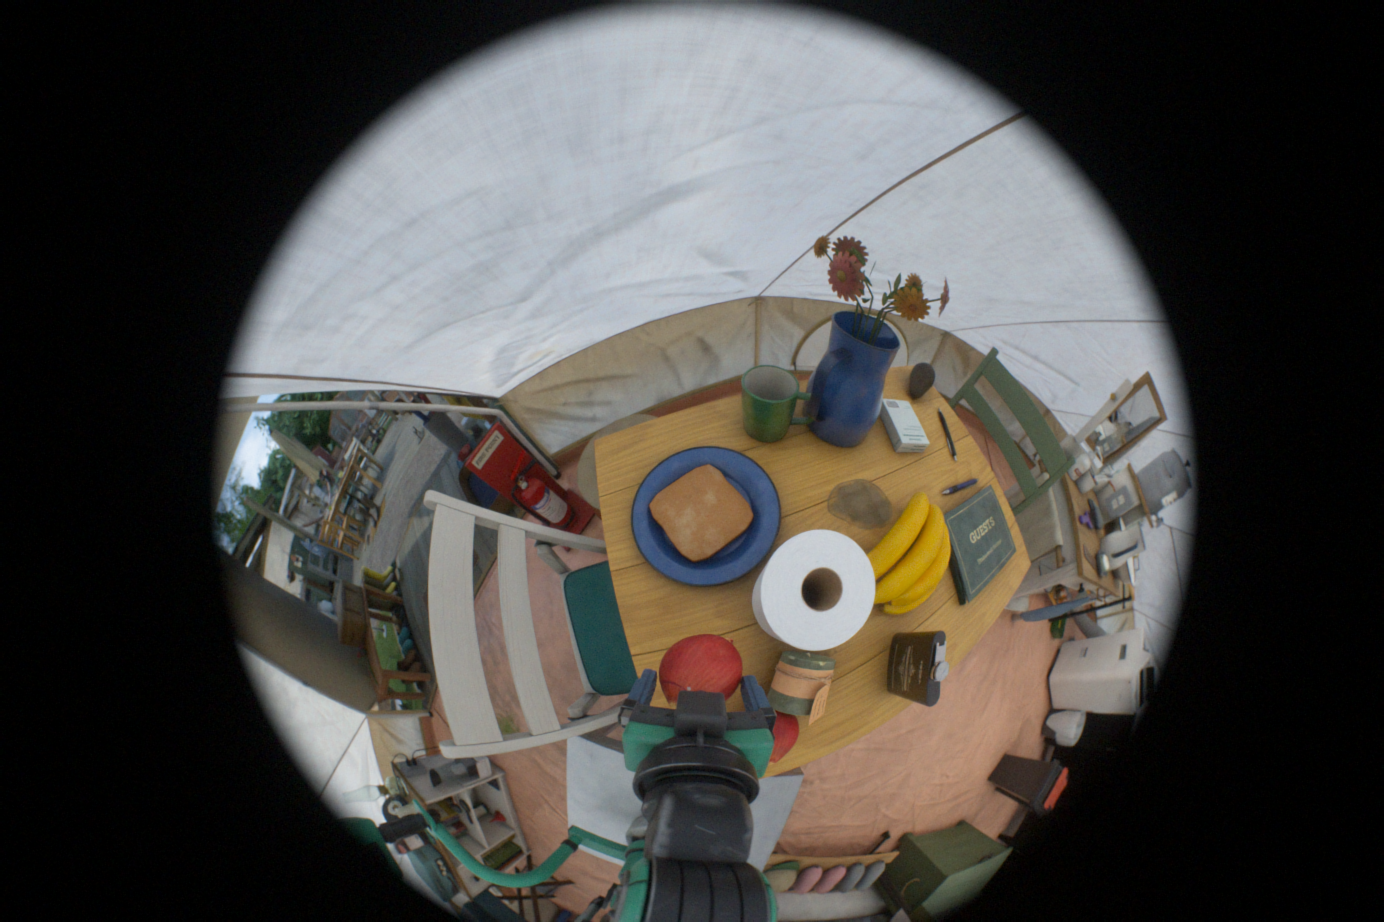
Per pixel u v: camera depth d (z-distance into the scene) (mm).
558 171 76
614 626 504
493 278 185
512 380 715
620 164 97
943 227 153
